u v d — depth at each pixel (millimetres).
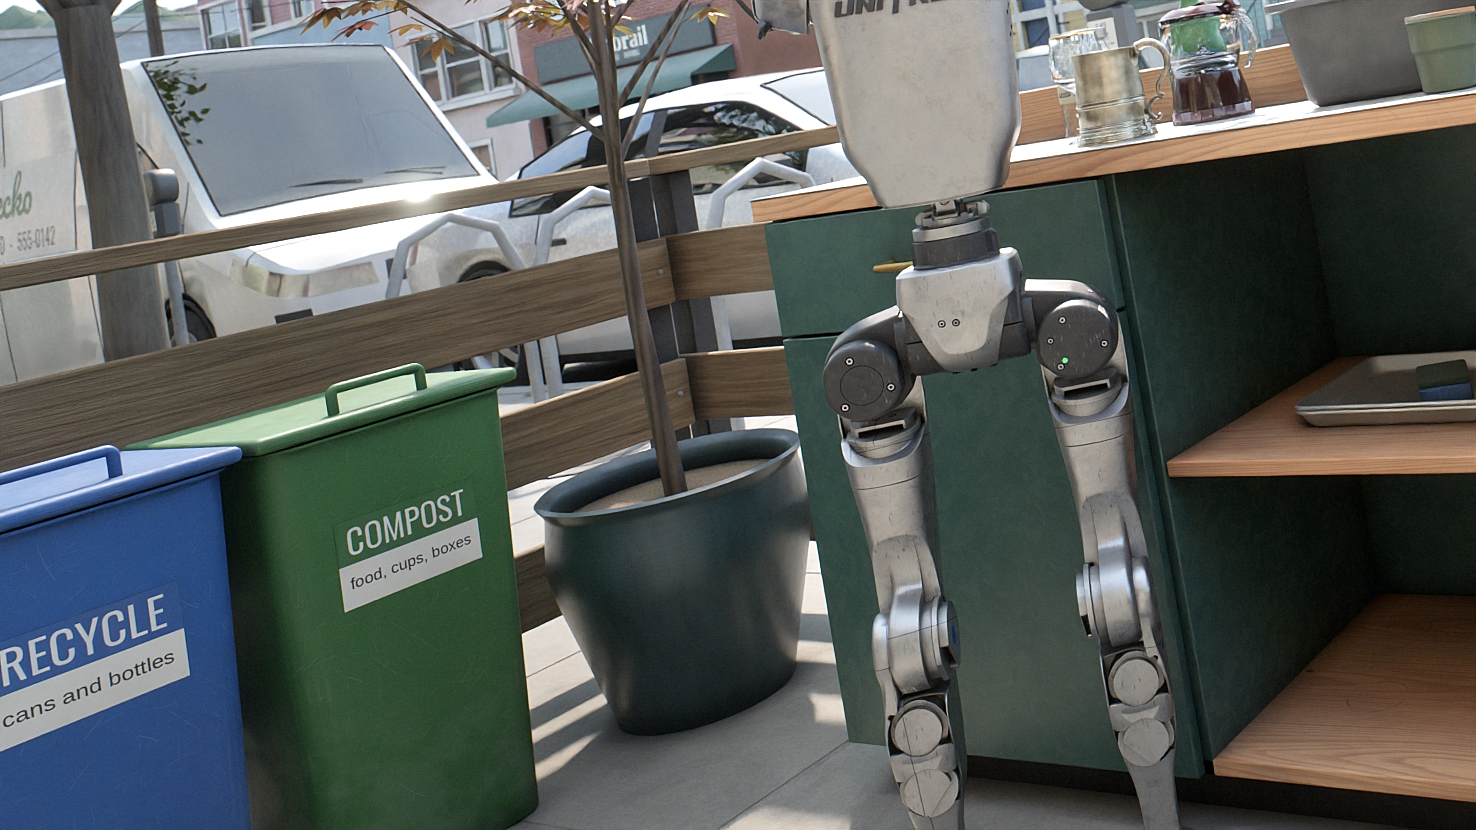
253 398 2266
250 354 2273
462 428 2078
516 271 2677
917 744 1519
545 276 2723
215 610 1783
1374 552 2146
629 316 2434
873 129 1517
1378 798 1671
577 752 2289
